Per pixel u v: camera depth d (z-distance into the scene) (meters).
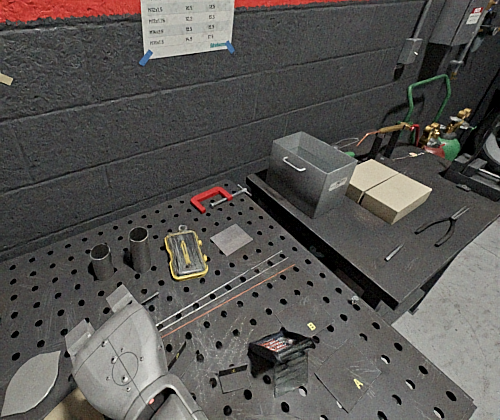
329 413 0.537
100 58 0.732
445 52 1.720
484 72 2.224
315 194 0.945
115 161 0.898
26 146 0.740
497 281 1.740
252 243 0.875
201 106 0.971
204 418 0.225
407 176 1.203
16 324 0.670
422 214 1.012
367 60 1.344
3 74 0.642
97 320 0.679
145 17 0.740
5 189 0.764
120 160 0.906
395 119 1.802
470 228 0.957
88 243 0.872
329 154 1.041
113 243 0.873
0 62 0.629
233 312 0.696
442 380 0.582
